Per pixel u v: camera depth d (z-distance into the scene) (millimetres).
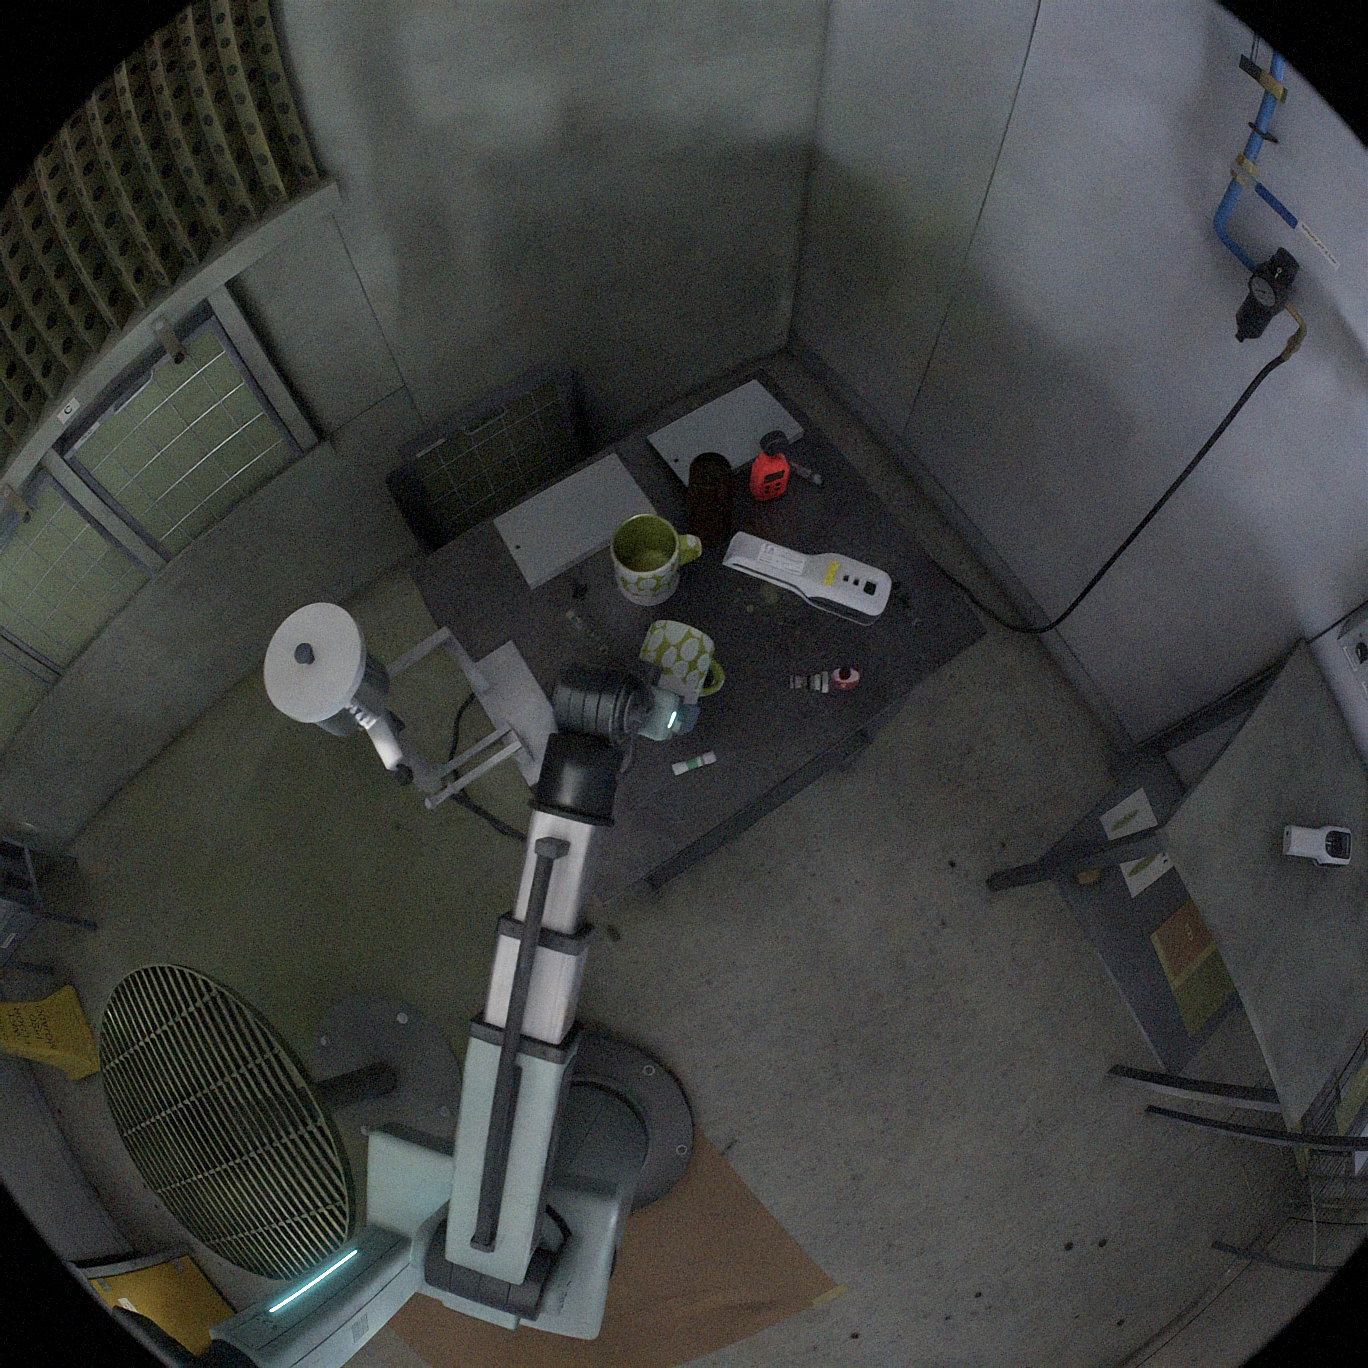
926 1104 1597
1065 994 1670
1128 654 1626
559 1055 627
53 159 287
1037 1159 1532
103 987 1587
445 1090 1585
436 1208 770
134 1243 1223
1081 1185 1493
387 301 1230
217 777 1811
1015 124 938
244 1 344
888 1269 1447
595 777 674
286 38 517
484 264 1305
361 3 544
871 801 1821
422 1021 1636
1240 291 775
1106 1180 1490
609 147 1191
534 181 1177
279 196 834
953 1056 1633
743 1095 1612
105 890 1687
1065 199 988
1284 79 268
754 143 1366
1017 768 1845
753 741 978
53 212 414
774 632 1020
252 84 560
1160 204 803
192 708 1804
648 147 1241
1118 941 1442
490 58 834
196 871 1728
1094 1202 1470
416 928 1716
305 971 1668
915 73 1018
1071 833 1517
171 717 1755
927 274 1479
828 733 981
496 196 1160
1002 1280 1408
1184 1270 1315
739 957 1712
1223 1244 1272
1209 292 843
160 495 1143
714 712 988
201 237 788
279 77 589
